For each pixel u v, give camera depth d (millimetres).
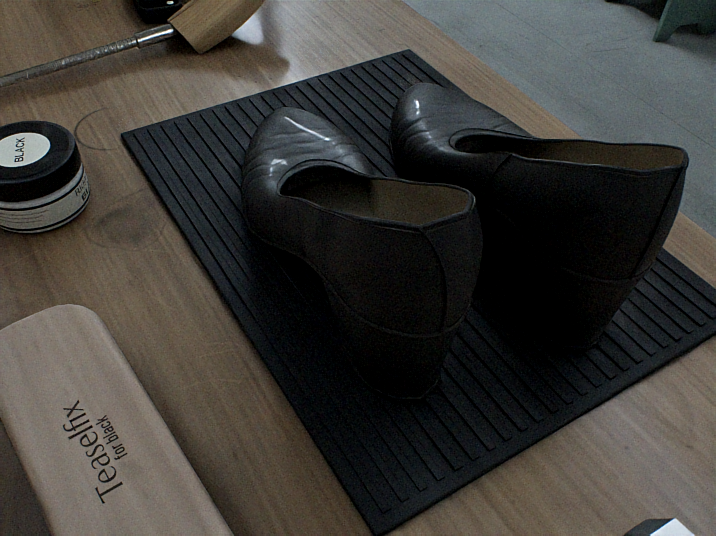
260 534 303
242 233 426
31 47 581
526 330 379
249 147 446
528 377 358
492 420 340
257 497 314
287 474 323
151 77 554
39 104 524
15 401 292
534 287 356
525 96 550
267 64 573
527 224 336
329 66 573
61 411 290
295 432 338
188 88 545
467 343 372
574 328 354
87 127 505
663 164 322
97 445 279
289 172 418
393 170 474
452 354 368
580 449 336
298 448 332
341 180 454
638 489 322
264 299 389
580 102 2190
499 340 375
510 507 315
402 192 352
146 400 296
